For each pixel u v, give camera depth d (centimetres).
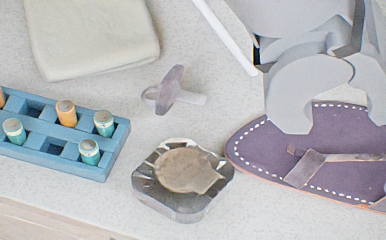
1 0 85.4
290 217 75.7
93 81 81.4
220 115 80.0
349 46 54.1
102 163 75.0
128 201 76.2
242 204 76.2
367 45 55.6
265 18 53.2
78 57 80.3
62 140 76.2
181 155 72.4
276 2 51.7
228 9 85.2
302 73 56.8
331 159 76.1
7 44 83.1
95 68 79.8
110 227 75.1
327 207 76.2
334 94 81.2
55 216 76.9
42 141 75.8
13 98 77.6
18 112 77.0
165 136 79.0
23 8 85.0
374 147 78.0
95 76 81.7
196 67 82.2
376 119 63.0
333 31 54.7
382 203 74.0
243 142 77.8
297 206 76.2
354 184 76.3
